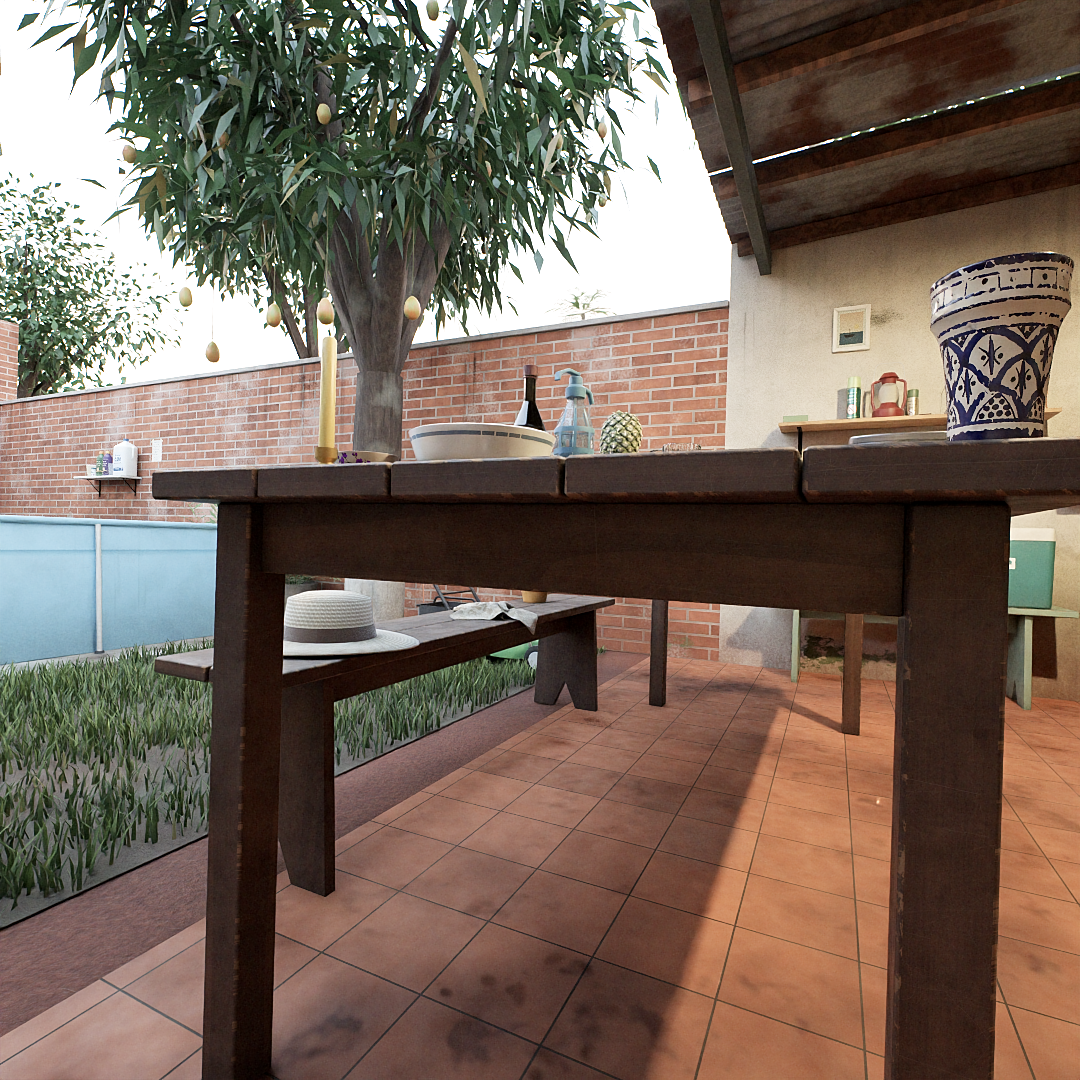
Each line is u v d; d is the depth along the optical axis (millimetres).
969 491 379
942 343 430
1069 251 2915
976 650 417
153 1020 854
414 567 646
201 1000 893
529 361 4163
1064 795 1750
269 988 775
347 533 686
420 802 1580
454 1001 905
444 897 1166
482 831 1433
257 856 753
